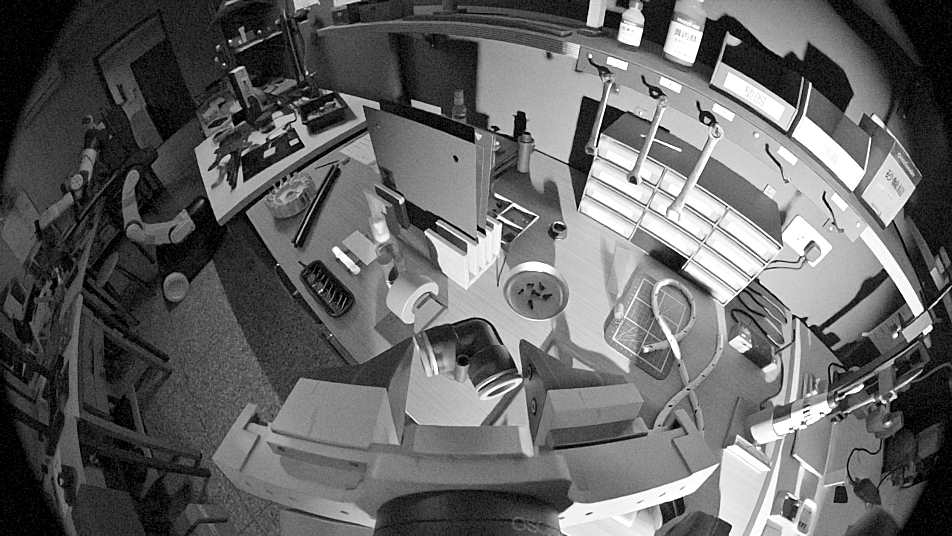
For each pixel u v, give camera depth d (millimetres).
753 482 275
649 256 541
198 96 1860
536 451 81
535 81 600
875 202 116
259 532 689
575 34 294
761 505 246
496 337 165
